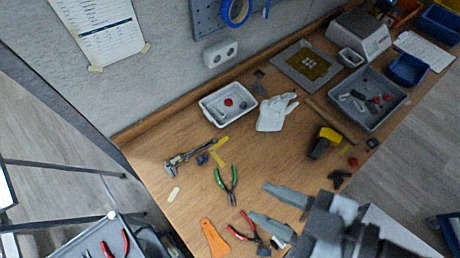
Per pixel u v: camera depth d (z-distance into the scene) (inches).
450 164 77.64
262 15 34.59
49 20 17.34
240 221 29.08
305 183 32.42
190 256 57.02
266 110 31.01
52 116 72.59
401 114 40.50
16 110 72.48
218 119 36.17
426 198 70.67
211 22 27.67
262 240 28.21
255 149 34.35
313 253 9.85
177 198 29.76
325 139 34.69
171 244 52.76
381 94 42.26
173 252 51.98
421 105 90.02
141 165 31.48
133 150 32.45
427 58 48.76
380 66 46.36
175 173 31.09
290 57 43.95
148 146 32.97
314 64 43.34
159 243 40.64
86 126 26.51
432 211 68.78
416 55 48.95
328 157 34.83
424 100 91.53
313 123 37.70
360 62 43.73
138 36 22.89
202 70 34.21
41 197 60.65
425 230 65.76
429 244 63.96
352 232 9.59
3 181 30.43
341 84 40.64
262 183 31.85
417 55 48.98
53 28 17.83
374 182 71.70
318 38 48.92
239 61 39.47
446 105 91.21
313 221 9.86
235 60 38.39
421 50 49.95
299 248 10.17
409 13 56.41
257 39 38.38
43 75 19.70
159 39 25.02
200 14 25.66
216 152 33.51
